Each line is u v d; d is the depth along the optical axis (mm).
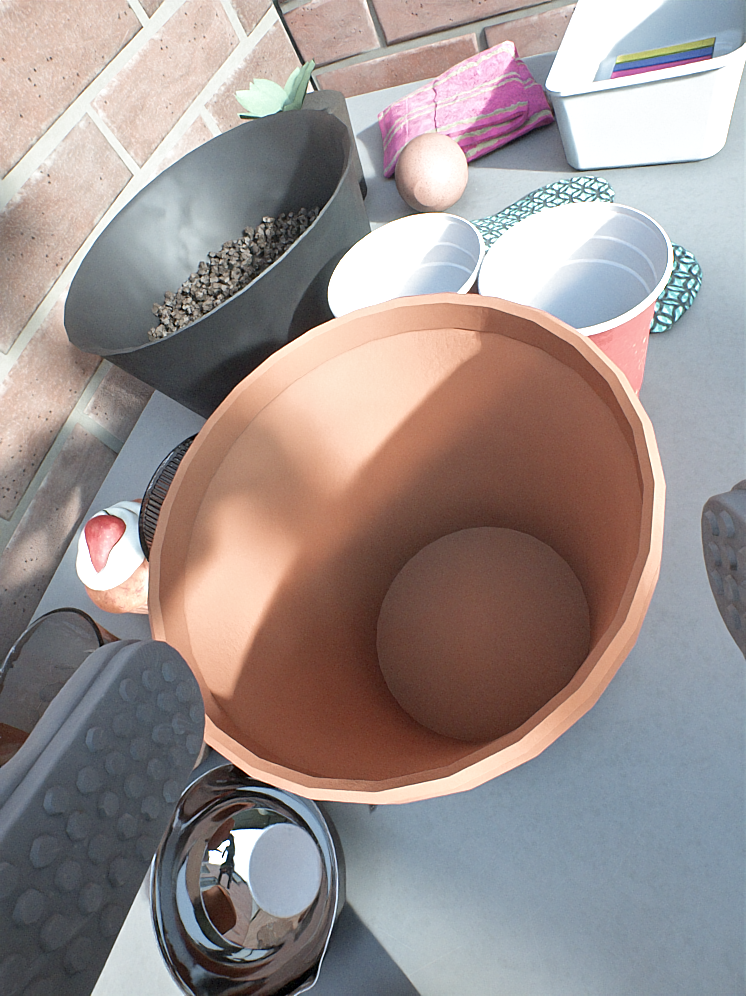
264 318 304
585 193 388
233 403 205
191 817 263
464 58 572
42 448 459
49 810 53
